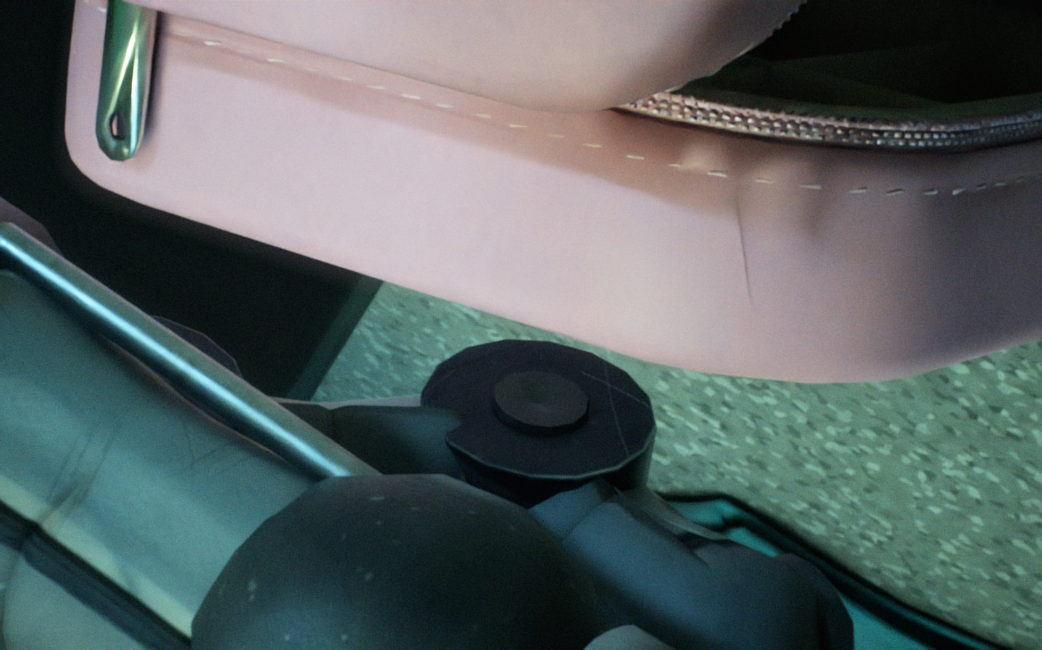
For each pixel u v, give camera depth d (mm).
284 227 283
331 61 277
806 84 301
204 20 265
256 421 148
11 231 153
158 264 414
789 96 303
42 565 142
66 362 148
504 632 137
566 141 263
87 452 146
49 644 144
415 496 142
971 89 339
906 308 265
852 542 521
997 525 481
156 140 291
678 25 233
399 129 273
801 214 258
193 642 140
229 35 284
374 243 277
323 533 140
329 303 417
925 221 263
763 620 171
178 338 151
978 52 339
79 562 143
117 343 151
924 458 473
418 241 274
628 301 262
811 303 260
